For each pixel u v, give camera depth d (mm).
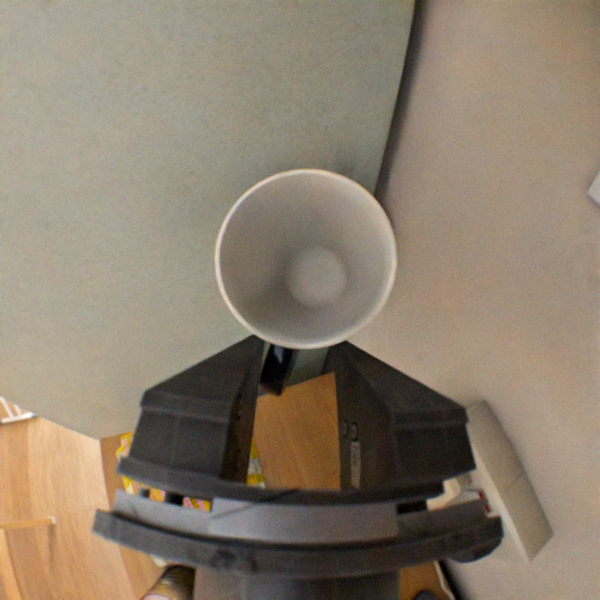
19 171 90
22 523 463
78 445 897
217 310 267
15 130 73
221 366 89
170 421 59
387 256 115
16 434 828
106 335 226
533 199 105
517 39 65
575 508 83
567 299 100
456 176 152
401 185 209
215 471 51
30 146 85
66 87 75
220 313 273
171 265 201
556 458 107
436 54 118
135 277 193
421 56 129
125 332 235
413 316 246
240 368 89
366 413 84
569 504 89
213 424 60
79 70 72
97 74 79
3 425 829
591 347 87
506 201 123
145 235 170
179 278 215
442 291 200
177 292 226
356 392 99
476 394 183
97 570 550
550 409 116
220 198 174
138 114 108
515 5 52
